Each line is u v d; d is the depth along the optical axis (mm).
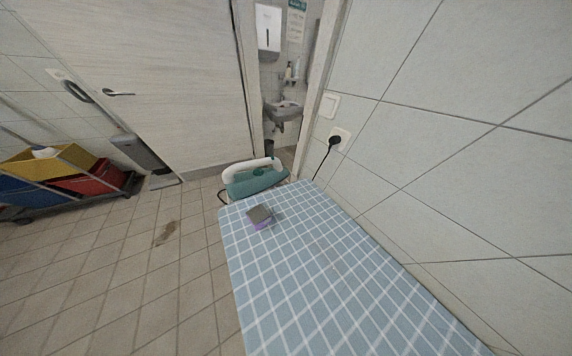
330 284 260
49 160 839
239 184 392
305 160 686
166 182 1422
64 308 718
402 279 274
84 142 1118
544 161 170
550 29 143
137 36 674
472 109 203
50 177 901
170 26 698
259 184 428
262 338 203
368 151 371
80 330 665
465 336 218
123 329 676
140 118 912
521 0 150
